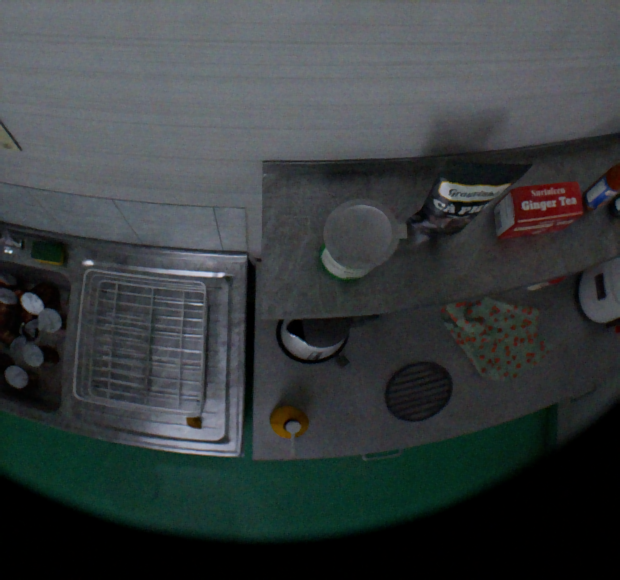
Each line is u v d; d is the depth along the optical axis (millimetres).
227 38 531
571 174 728
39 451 1167
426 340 978
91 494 1047
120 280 1105
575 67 573
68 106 643
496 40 530
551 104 640
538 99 627
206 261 1153
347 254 571
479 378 874
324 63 560
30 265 1099
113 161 762
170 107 633
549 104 639
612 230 635
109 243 1117
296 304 612
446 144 711
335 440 795
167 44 540
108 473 1153
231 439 803
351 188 743
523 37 527
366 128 667
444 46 538
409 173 757
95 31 527
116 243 1118
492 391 837
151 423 825
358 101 617
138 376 919
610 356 810
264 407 871
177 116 649
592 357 830
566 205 614
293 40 531
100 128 683
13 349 1042
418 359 942
